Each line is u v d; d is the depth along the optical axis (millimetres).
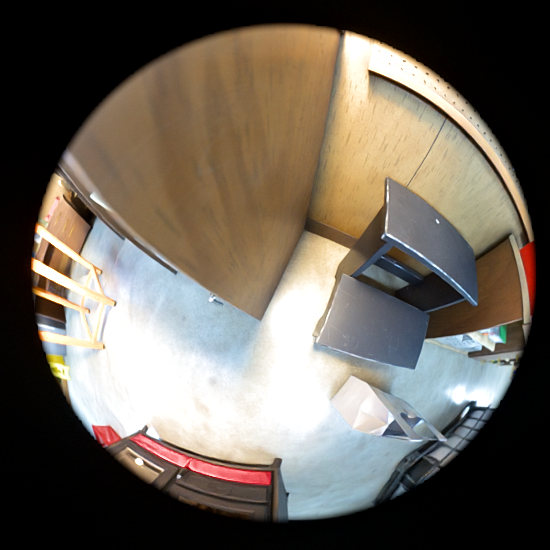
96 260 742
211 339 645
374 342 421
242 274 256
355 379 547
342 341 424
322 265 761
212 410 528
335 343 422
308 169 364
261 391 581
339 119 270
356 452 418
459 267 233
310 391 584
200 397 547
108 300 573
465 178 166
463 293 221
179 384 557
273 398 571
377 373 601
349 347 418
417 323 435
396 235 244
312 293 720
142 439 228
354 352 413
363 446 433
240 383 589
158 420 438
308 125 209
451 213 302
